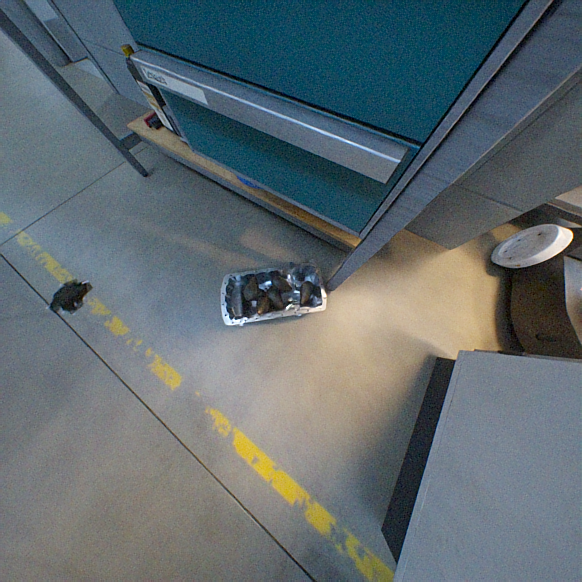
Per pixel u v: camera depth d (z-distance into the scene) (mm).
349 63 141
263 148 267
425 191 197
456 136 148
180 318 652
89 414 543
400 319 644
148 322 647
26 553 437
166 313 659
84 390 568
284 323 642
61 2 869
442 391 510
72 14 891
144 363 596
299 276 670
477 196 545
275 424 530
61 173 948
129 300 679
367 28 122
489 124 133
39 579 421
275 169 290
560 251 551
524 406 334
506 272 711
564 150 388
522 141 411
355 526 450
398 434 519
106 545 441
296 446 511
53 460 503
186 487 480
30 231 806
